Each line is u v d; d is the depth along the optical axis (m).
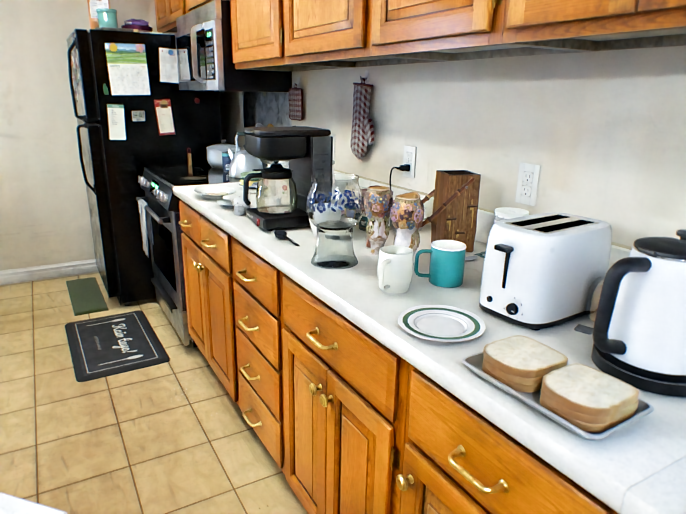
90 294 3.583
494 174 1.570
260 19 2.123
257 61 2.259
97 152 3.063
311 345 1.378
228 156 2.975
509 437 0.806
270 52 2.080
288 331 1.530
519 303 1.022
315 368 1.376
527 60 1.412
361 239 1.653
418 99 1.829
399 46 1.399
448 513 0.962
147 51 3.048
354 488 1.274
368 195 1.446
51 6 3.467
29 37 3.454
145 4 3.735
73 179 3.812
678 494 0.606
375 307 1.126
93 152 3.052
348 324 1.196
